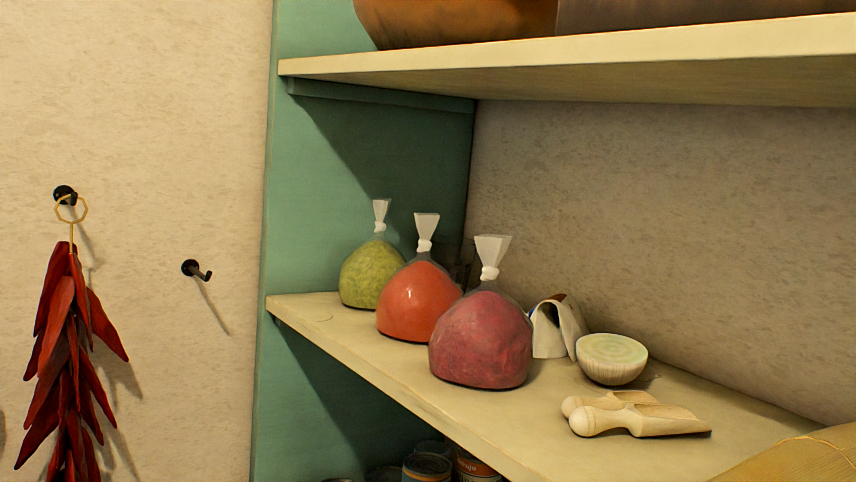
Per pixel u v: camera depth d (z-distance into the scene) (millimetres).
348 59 819
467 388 737
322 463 1154
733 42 417
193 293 1013
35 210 883
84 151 902
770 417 731
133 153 935
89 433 967
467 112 1169
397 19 826
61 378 859
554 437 635
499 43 594
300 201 1051
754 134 786
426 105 1122
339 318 957
